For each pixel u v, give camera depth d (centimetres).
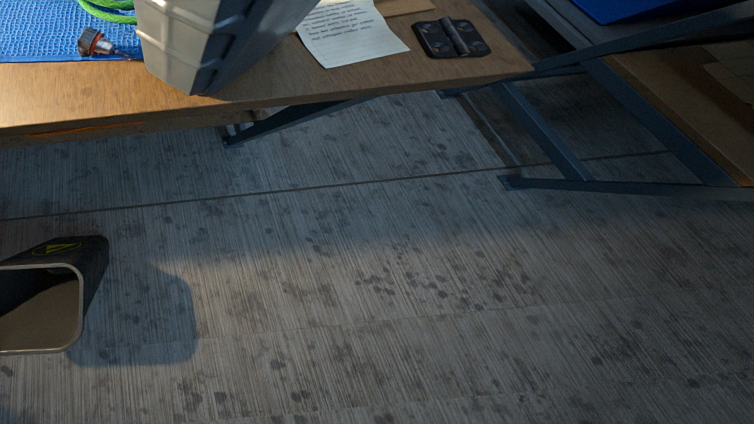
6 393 79.4
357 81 20.7
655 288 81.2
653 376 73.2
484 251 87.7
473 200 94.3
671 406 70.7
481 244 88.6
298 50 22.3
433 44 21.4
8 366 82.0
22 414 77.2
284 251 90.9
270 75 21.4
